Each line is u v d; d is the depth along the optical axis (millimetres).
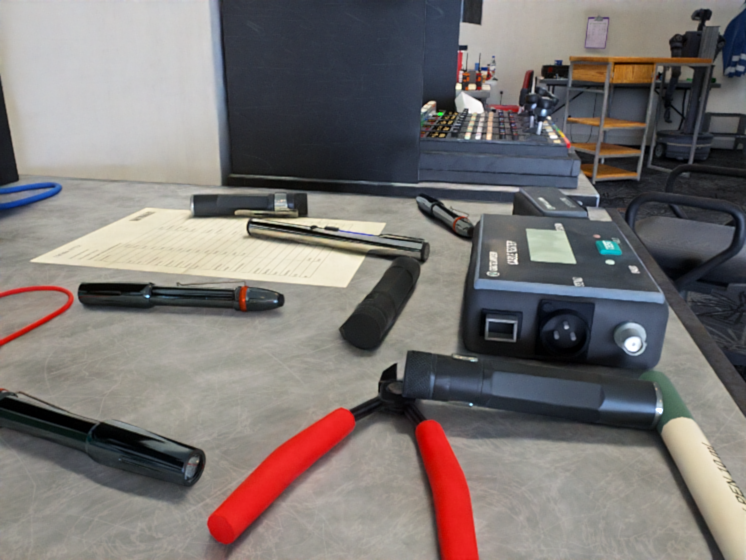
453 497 209
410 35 1280
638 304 306
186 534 208
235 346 338
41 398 286
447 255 492
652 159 6431
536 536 210
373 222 580
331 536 208
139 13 1078
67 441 242
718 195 4863
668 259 1769
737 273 1698
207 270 449
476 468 243
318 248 503
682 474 232
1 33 782
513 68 7378
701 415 282
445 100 2547
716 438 265
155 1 1126
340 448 254
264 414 276
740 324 2558
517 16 7183
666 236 1899
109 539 205
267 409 280
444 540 194
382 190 1390
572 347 314
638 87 6569
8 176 705
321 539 207
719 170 2070
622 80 4969
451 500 208
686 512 222
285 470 224
